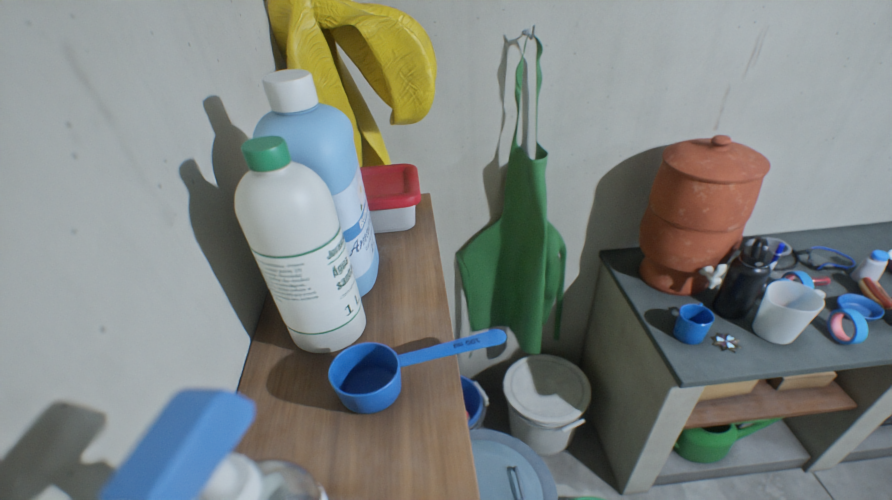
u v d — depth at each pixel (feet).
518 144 4.272
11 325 0.797
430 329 1.796
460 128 4.111
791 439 5.765
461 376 6.078
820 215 5.238
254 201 1.299
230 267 1.706
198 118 1.599
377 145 3.221
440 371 1.633
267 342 1.787
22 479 0.781
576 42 3.722
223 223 1.693
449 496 1.289
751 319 4.295
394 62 2.648
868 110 4.402
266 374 1.664
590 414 6.436
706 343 4.099
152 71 1.344
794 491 5.570
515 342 6.215
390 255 2.188
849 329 4.140
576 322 6.064
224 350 1.576
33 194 0.876
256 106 2.224
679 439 5.582
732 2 3.640
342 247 1.528
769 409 4.883
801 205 5.110
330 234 1.443
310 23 2.515
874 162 4.818
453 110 3.995
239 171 1.909
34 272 0.857
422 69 2.651
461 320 5.812
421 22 3.512
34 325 0.842
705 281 4.551
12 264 0.813
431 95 2.727
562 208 4.809
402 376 1.625
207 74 1.717
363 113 3.098
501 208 4.732
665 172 3.981
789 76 4.096
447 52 3.674
